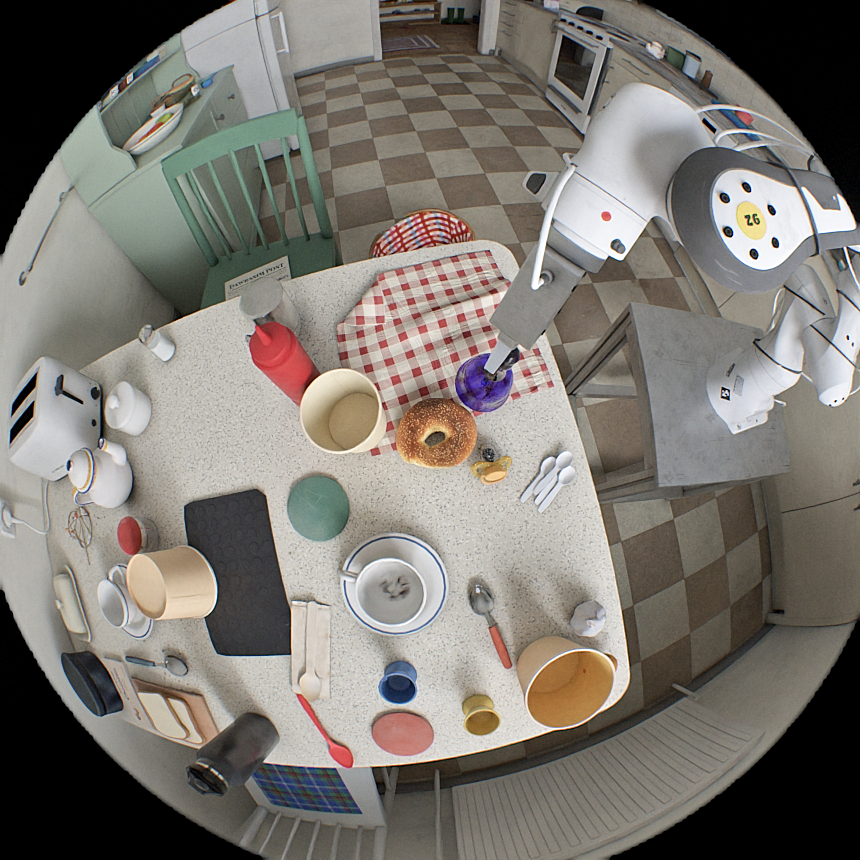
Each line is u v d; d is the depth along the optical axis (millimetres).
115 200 694
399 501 511
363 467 522
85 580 446
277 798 556
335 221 1551
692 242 180
